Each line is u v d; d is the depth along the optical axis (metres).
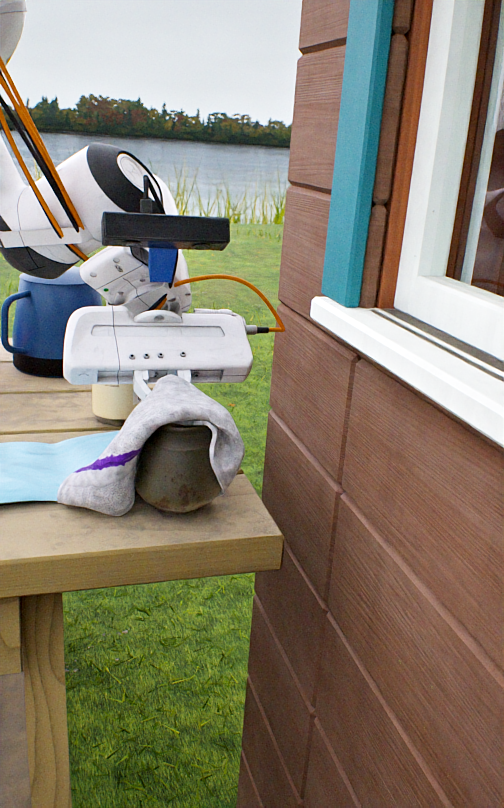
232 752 1.417
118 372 0.787
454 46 0.644
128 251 0.775
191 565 0.685
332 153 0.798
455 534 0.587
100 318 0.790
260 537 0.699
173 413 0.675
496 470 0.533
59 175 0.795
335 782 0.841
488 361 0.584
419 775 0.653
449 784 0.604
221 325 0.824
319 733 0.885
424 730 0.643
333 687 0.839
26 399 1.003
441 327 0.663
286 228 0.944
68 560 0.648
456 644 0.591
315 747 0.900
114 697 1.534
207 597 1.885
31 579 0.645
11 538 0.668
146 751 1.404
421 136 0.688
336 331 0.724
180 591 1.900
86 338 0.776
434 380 0.552
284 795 1.019
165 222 0.727
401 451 0.668
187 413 0.680
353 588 0.778
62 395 1.028
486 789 0.552
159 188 0.850
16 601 0.661
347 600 0.794
